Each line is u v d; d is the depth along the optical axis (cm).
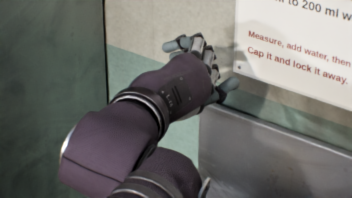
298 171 117.0
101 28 129.3
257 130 118.4
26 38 116.7
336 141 113.4
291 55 110.7
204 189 80.4
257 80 117.1
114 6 127.5
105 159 79.7
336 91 108.8
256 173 121.8
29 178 126.3
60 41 122.6
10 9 112.5
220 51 118.9
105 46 132.2
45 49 120.5
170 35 123.2
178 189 75.1
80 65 127.9
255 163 121.2
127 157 79.7
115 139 80.4
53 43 121.5
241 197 125.6
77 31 125.0
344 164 111.9
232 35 116.5
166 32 123.5
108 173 79.7
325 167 114.0
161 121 88.9
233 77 103.7
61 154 82.3
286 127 117.5
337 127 112.4
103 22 130.3
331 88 109.1
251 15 111.8
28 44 117.4
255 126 118.3
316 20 106.2
